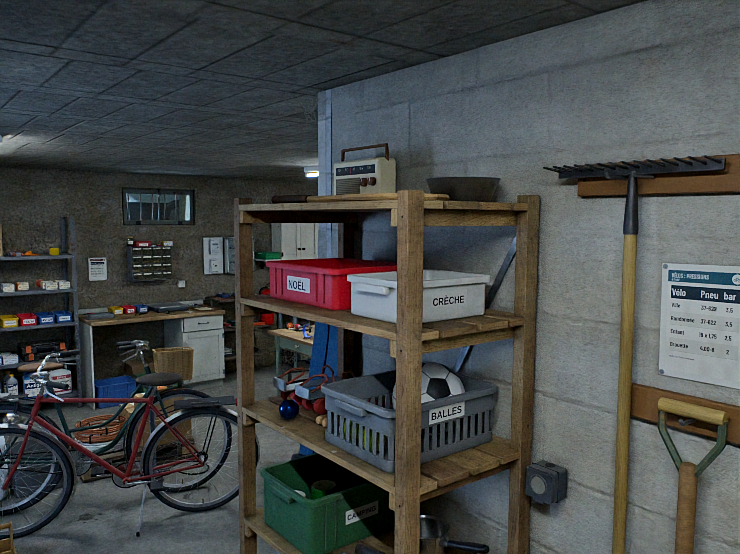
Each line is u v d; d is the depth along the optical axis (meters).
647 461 1.355
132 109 2.648
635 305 1.357
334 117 2.202
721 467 1.232
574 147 1.453
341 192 1.966
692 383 1.269
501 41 1.601
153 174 6.662
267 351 7.718
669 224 1.288
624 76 1.346
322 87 2.181
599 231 1.415
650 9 1.295
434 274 1.713
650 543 1.361
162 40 1.611
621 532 1.363
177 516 3.836
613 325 1.401
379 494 1.852
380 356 2.079
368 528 1.836
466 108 1.713
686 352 1.269
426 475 1.426
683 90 1.249
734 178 1.162
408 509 1.330
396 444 1.332
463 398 1.527
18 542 3.520
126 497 4.092
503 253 1.636
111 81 2.102
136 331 6.696
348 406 1.493
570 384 1.498
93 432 4.437
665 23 1.271
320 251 2.318
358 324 1.419
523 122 1.565
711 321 1.227
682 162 1.170
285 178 7.267
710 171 1.195
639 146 1.329
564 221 1.485
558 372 1.523
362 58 1.782
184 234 6.938
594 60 1.400
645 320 1.341
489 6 1.340
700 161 1.155
